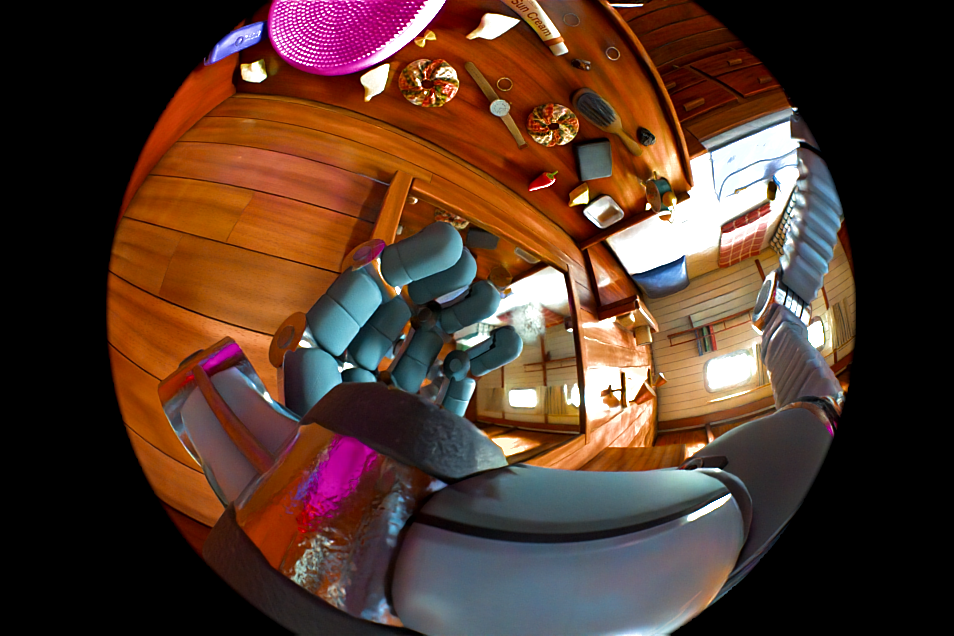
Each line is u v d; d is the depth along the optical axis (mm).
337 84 192
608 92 226
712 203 525
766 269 598
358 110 268
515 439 293
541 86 250
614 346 717
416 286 75
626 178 433
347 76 184
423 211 307
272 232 164
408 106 288
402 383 76
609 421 552
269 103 135
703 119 270
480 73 230
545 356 394
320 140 218
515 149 406
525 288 413
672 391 1217
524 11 91
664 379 1012
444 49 177
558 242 621
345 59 133
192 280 81
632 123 277
